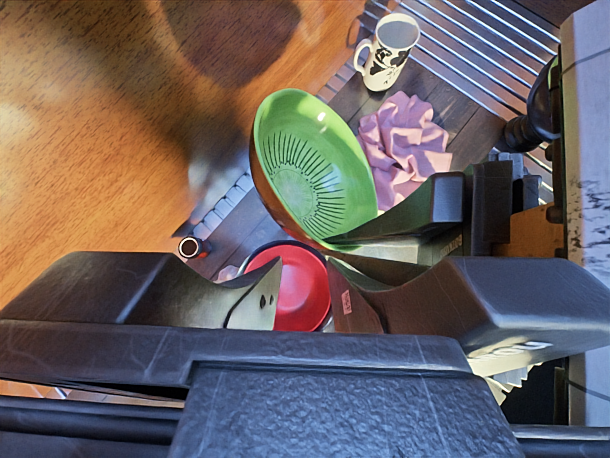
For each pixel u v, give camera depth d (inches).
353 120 17.49
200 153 11.88
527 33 17.85
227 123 11.97
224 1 7.55
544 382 40.32
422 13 18.56
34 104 5.57
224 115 11.37
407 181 16.54
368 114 17.39
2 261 7.50
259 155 5.11
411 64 17.88
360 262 5.00
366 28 17.19
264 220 16.80
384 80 16.01
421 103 17.30
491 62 17.80
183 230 15.99
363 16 15.59
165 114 8.71
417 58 18.04
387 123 16.55
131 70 6.78
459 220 2.63
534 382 40.41
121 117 7.48
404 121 16.61
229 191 17.36
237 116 12.23
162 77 7.66
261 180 5.39
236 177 16.95
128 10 5.79
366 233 4.97
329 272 5.10
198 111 9.89
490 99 17.26
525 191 2.38
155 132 8.89
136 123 8.03
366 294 2.47
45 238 8.19
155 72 7.37
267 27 9.73
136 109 7.69
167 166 10.64
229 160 14.58
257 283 3.05
